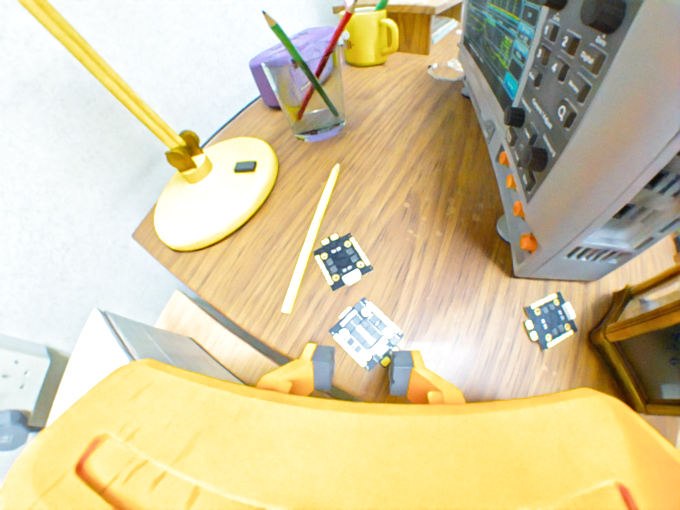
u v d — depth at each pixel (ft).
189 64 0.737
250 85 1.081
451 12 1.559
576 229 0.288
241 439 0.166
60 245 0.555
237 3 0.721
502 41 0.362
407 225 0.596
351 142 0.777
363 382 0.450
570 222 0.281
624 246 0.287
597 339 0.347
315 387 0.349
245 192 0.656
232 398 0.213
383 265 0.557
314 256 0.594
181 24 0.592
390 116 0.826
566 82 0.198
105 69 0.313
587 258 0.354
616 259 0.340
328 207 0.657
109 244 0.762
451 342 0.458
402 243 0.575
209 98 0.918
